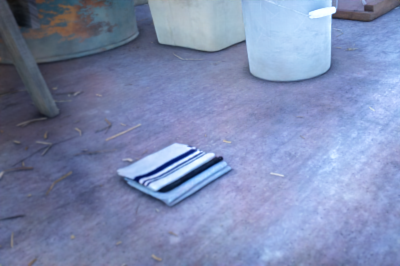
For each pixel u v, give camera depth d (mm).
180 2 1571
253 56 1265
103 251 613
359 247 599
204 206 702
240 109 1063
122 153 880
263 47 1224
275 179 767
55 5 1505
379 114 1001
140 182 742
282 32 1194
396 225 638
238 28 1648
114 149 888
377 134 909
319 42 1243
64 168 834
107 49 1637
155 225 662
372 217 658
